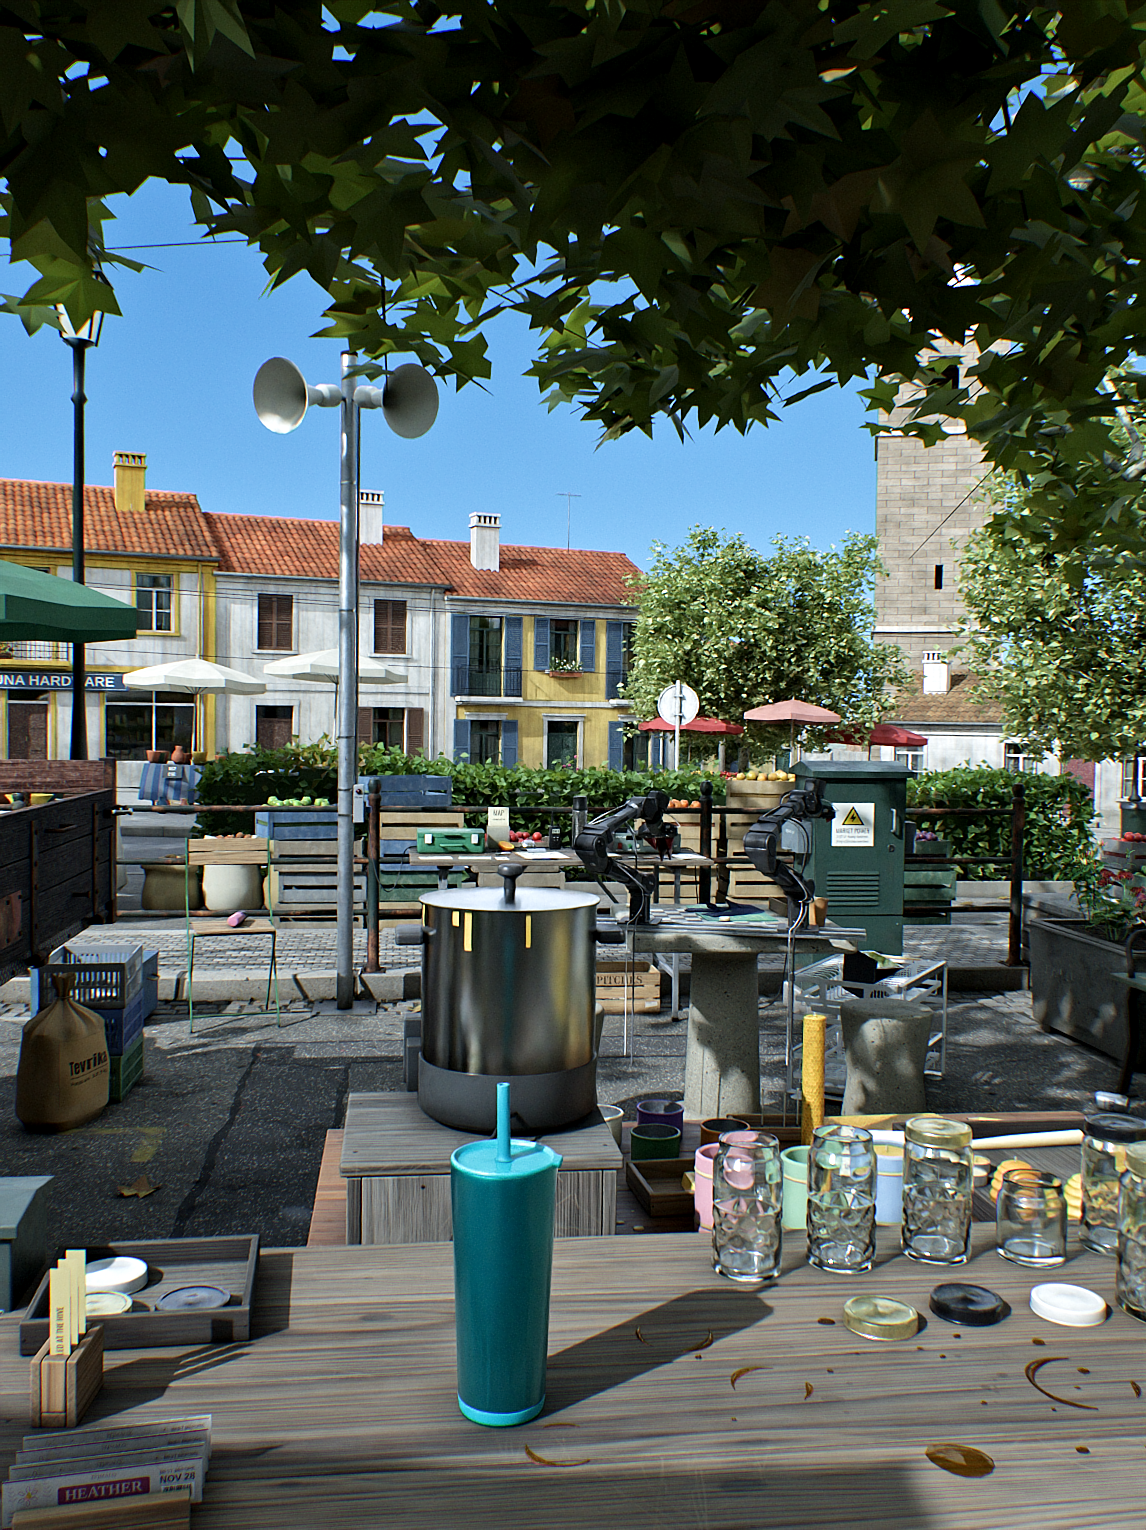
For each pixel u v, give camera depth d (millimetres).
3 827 3105
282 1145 4343
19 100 1811
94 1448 911
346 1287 1266
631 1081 5168
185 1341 1144
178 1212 3746
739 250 2612
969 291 2741
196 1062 5365
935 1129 1351
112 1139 4382
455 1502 922
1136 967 5332
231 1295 1232
